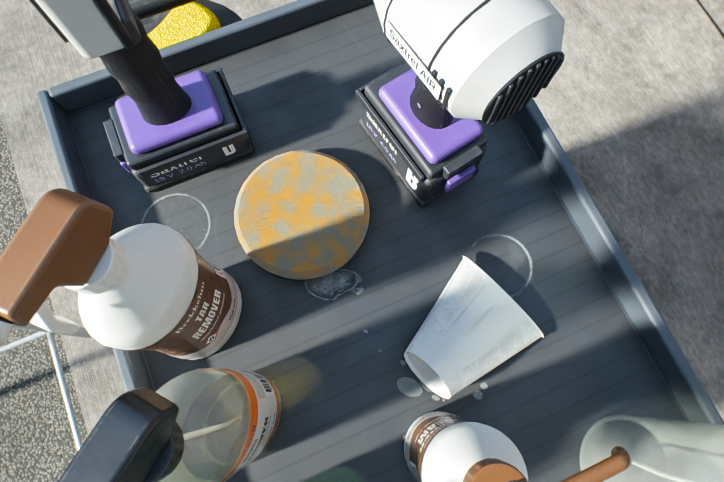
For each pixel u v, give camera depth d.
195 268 0.364
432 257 0.523
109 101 0.568
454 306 0.478
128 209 0.535
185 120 0.479
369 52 0.589
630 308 0.499
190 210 0.535
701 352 1.376
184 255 0.347
